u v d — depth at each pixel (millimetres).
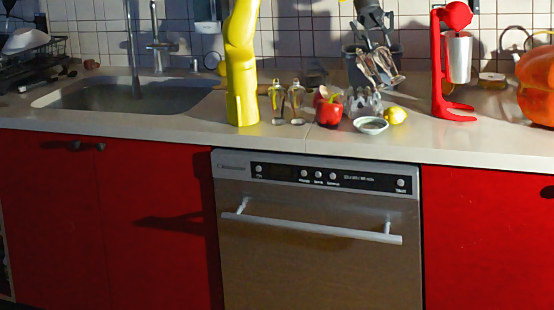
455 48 1315
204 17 1948
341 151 1254
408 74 1777
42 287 1746
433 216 1222
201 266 1491
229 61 1399
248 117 1406
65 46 2232
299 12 1913
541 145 1147
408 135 1259
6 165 1715
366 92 1489
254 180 1362
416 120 1352
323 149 1270
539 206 1133
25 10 2392
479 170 1167
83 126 1536
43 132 1632
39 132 1638
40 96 1860
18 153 1686
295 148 1297
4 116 1659
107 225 1596
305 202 1323
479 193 1175
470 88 1577
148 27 2162
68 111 1659
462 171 1181
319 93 1499
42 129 1598
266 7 1957
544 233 1139
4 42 2179
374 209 1258
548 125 1211
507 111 1365
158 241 1534
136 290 1596
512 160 1115
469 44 1312
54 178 1646
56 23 2338
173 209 1495
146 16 2157
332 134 1302
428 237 1235
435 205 1216
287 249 1364
